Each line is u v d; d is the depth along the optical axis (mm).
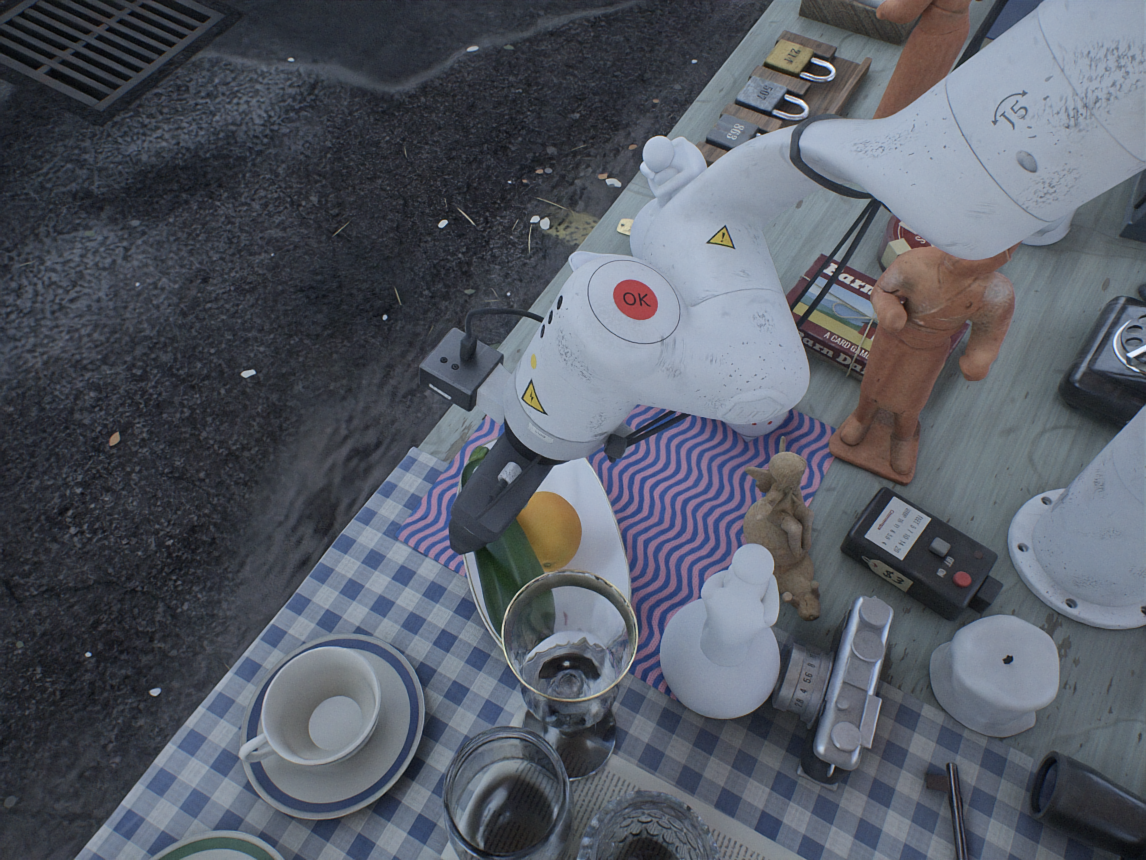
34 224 2123
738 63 1233
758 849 739
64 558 1701
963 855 729
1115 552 769
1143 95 402
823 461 917
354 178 2202
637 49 2438
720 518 885
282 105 2332
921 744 779
